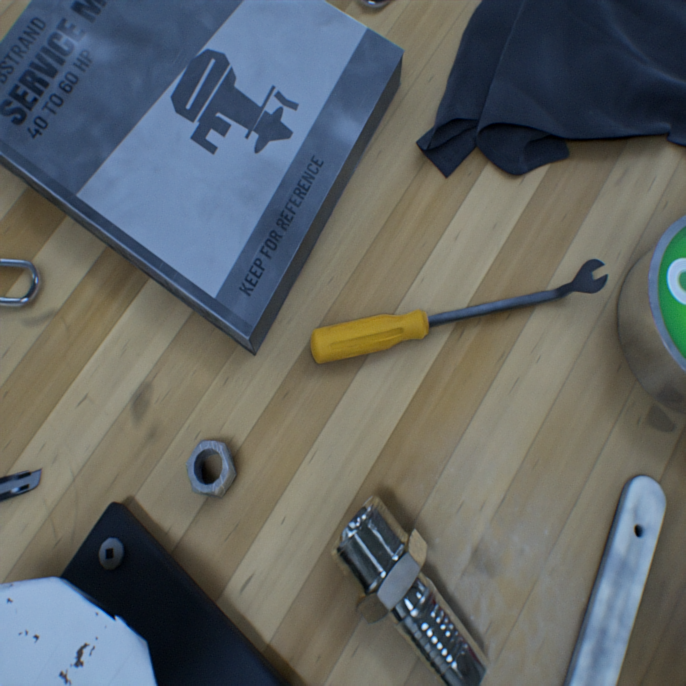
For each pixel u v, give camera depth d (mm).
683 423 404
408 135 465
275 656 373
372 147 463
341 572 385
